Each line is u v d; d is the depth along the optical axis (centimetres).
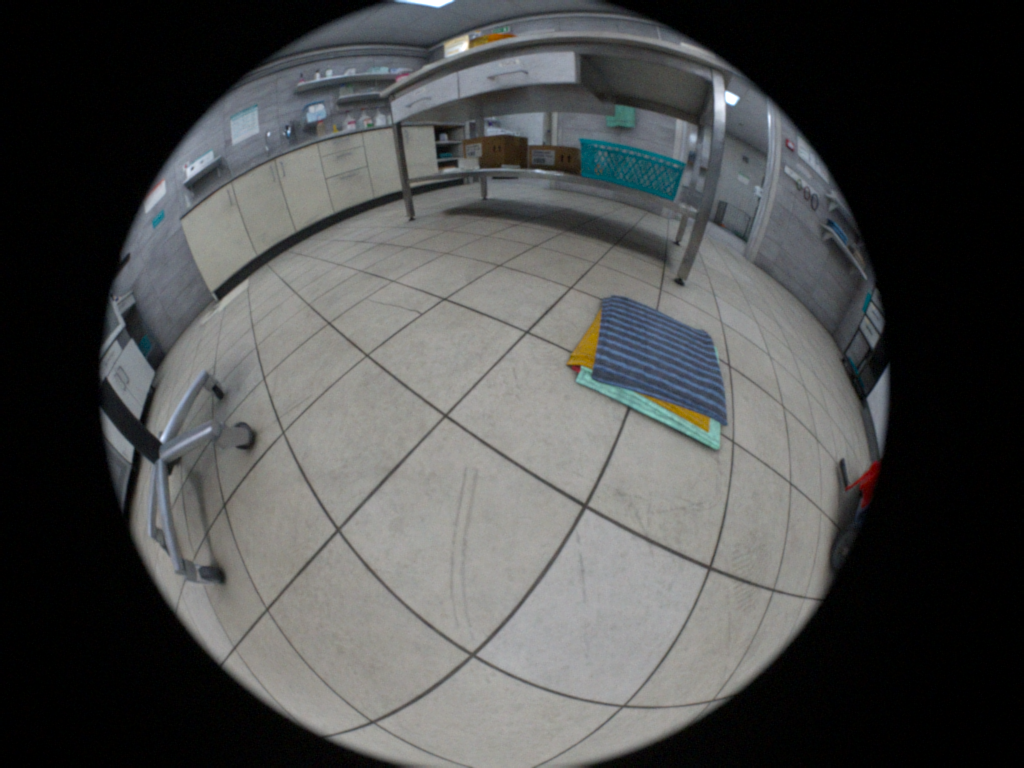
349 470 25.5
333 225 153.9
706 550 16.2
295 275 76.1
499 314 44.0
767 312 52.8
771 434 23.5
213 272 78.7
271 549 16.9
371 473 25.4
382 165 151.8
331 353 39.6
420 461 26.6
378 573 18.0
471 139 84.1
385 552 19.6
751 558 12.7
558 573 18.2
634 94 37.3
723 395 27.0
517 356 36.8
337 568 17.6
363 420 30.2
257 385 35.3
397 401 32.1
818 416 21.7
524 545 20.4
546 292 49.0
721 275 68.3
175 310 69.2
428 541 20.7
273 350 42.4
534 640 13.6
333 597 15.1
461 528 21.7
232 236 79.9
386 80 97.0
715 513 18.9
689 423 26.1
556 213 104.7
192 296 84.7
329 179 122.7
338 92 75.5
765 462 20.8
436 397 32.4
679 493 21.7
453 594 17.2
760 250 99.1
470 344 38.9
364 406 31.7
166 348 68.1
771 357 36.1
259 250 108.1
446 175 75.8
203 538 12.7
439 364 36.3
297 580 15.3
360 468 25.8
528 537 20.9
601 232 83.8
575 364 34.0
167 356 64.1
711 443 23.9
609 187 49.7
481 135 99.0
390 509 22.8
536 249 66.3
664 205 43.3
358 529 21.0
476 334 40.5
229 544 14.7
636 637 11.8
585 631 13.6
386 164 154.0
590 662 10.8
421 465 26.2
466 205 124.1
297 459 25.9
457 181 239.1
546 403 31.2
